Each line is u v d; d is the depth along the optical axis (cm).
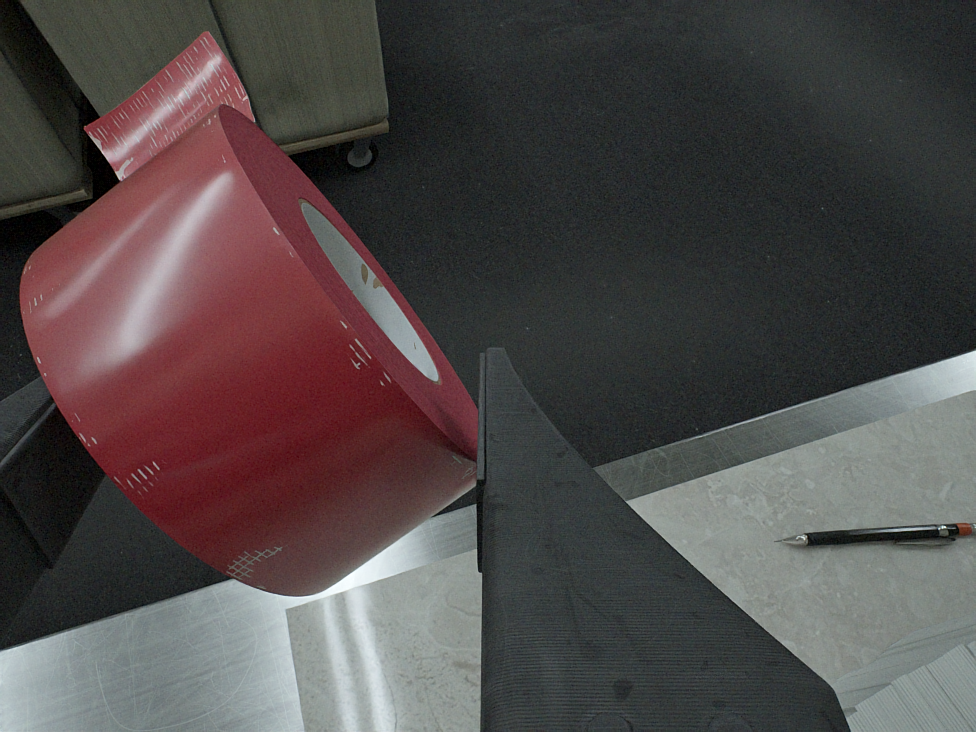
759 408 134.2
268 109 143.3
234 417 10.2
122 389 10.1
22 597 10.2
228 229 10.1
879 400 45.7
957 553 40.2
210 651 38.7
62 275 10.9
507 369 11.5
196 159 10.8
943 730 26.4
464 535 41.8
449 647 38.3
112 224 11.0
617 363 140.3
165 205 10.6
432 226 160.8
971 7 199.2
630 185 165.9
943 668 27.4
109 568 121.5
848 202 161.2
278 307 9.9
